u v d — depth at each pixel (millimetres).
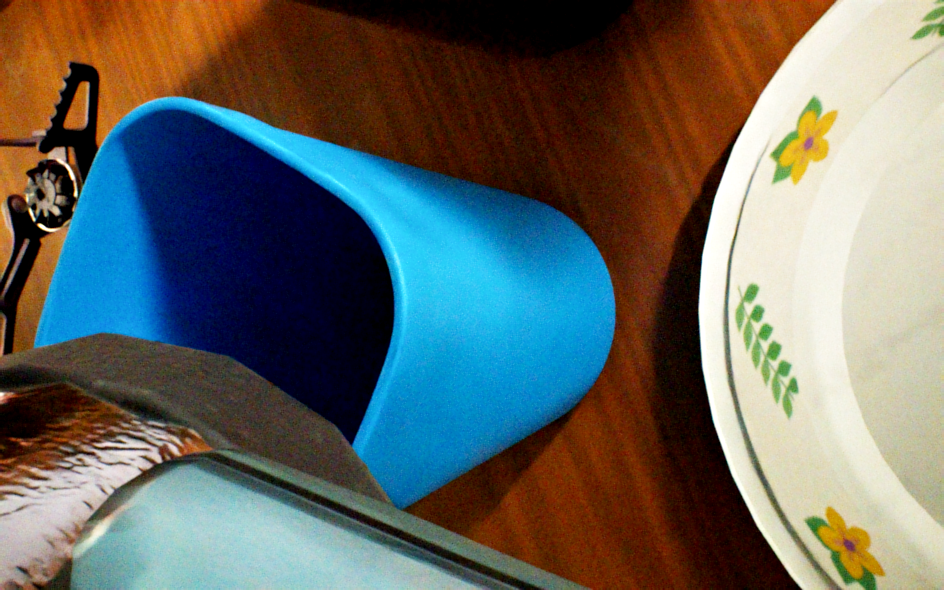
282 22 290
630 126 246
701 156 238
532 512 260
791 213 220
